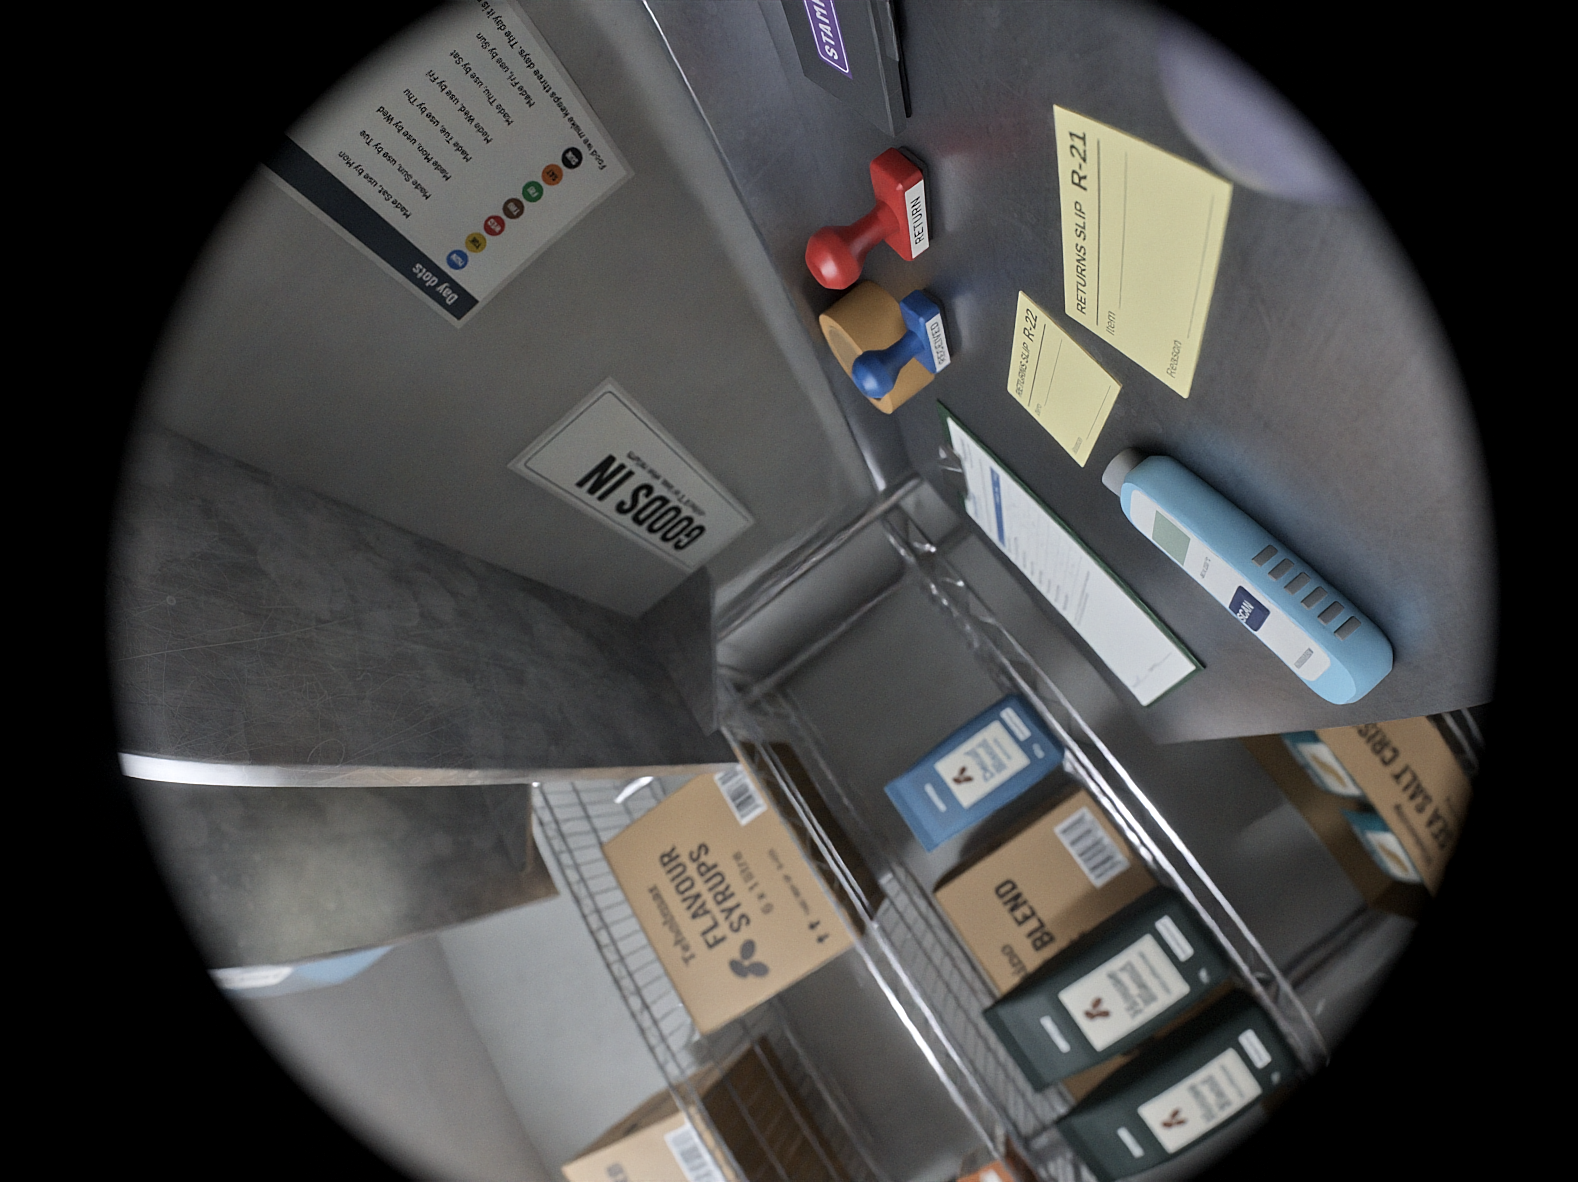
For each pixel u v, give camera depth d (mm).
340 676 338
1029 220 256
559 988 1320
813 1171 901
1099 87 170
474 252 358
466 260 359
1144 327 238
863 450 762
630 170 373
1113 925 751
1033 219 253
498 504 541
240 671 278
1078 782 1111
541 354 449
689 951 883
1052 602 676
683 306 488
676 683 797
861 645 1300
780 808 893
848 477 865
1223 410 230
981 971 1081
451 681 426
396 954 1318
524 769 436
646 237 421
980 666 1164
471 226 345
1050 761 796
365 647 371
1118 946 723
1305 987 871
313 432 386
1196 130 100
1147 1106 653
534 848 863
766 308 539
